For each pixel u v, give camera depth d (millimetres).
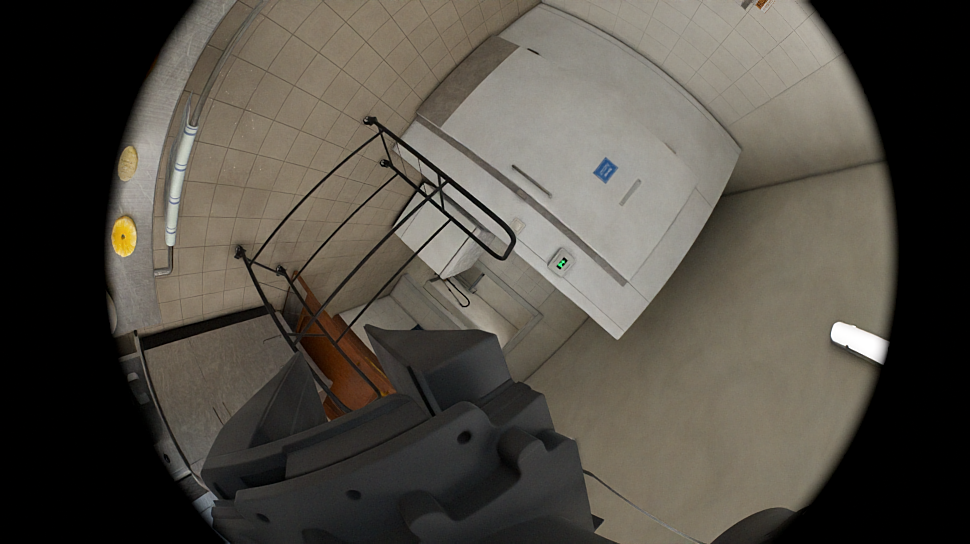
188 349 500
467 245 2454
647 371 1592
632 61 1410
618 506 765
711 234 1909
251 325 1126
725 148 1332
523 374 3756
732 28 522
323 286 2112
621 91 1456
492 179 1647
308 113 908
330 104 994
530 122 1514
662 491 651
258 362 991
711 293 1469
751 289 1061
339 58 810
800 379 380
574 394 2260
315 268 1836
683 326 1564
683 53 1052
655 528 463
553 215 1578
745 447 452
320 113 979
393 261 3293
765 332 774
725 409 733
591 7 1230
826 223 499
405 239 2557
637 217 1447
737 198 1707
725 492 350
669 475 709
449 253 2488
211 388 529
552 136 1499
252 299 1228
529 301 3664
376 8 708
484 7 1192
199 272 656
